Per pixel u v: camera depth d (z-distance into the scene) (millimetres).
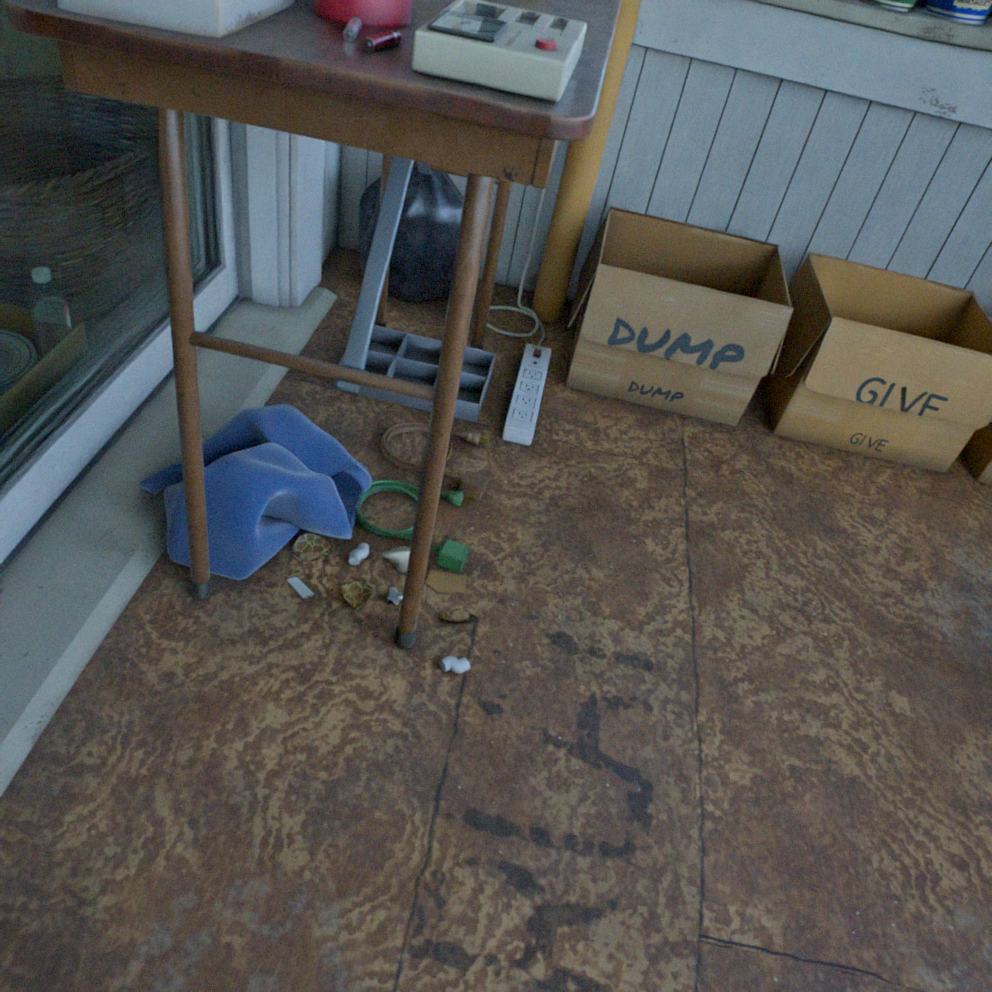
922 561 1381
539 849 903
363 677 1036
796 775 1025
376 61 591
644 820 949
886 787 1030
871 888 923
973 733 1116
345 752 955
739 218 1713
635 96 1595
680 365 1542
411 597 1016
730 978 827
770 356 1476
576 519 1327
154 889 809
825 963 852
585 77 647
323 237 1793
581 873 890
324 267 1840
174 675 997
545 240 1822
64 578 1067
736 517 1394
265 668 1024
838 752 1061
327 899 829
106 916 782
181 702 971
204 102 635
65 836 833
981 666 1216
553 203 1765
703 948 847
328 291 1745
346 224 1886
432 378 1552
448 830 904
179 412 903
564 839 917
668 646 1153
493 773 964
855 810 999
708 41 1491
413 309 1762
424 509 924
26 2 583
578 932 842
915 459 1584
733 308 1444
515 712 1031
